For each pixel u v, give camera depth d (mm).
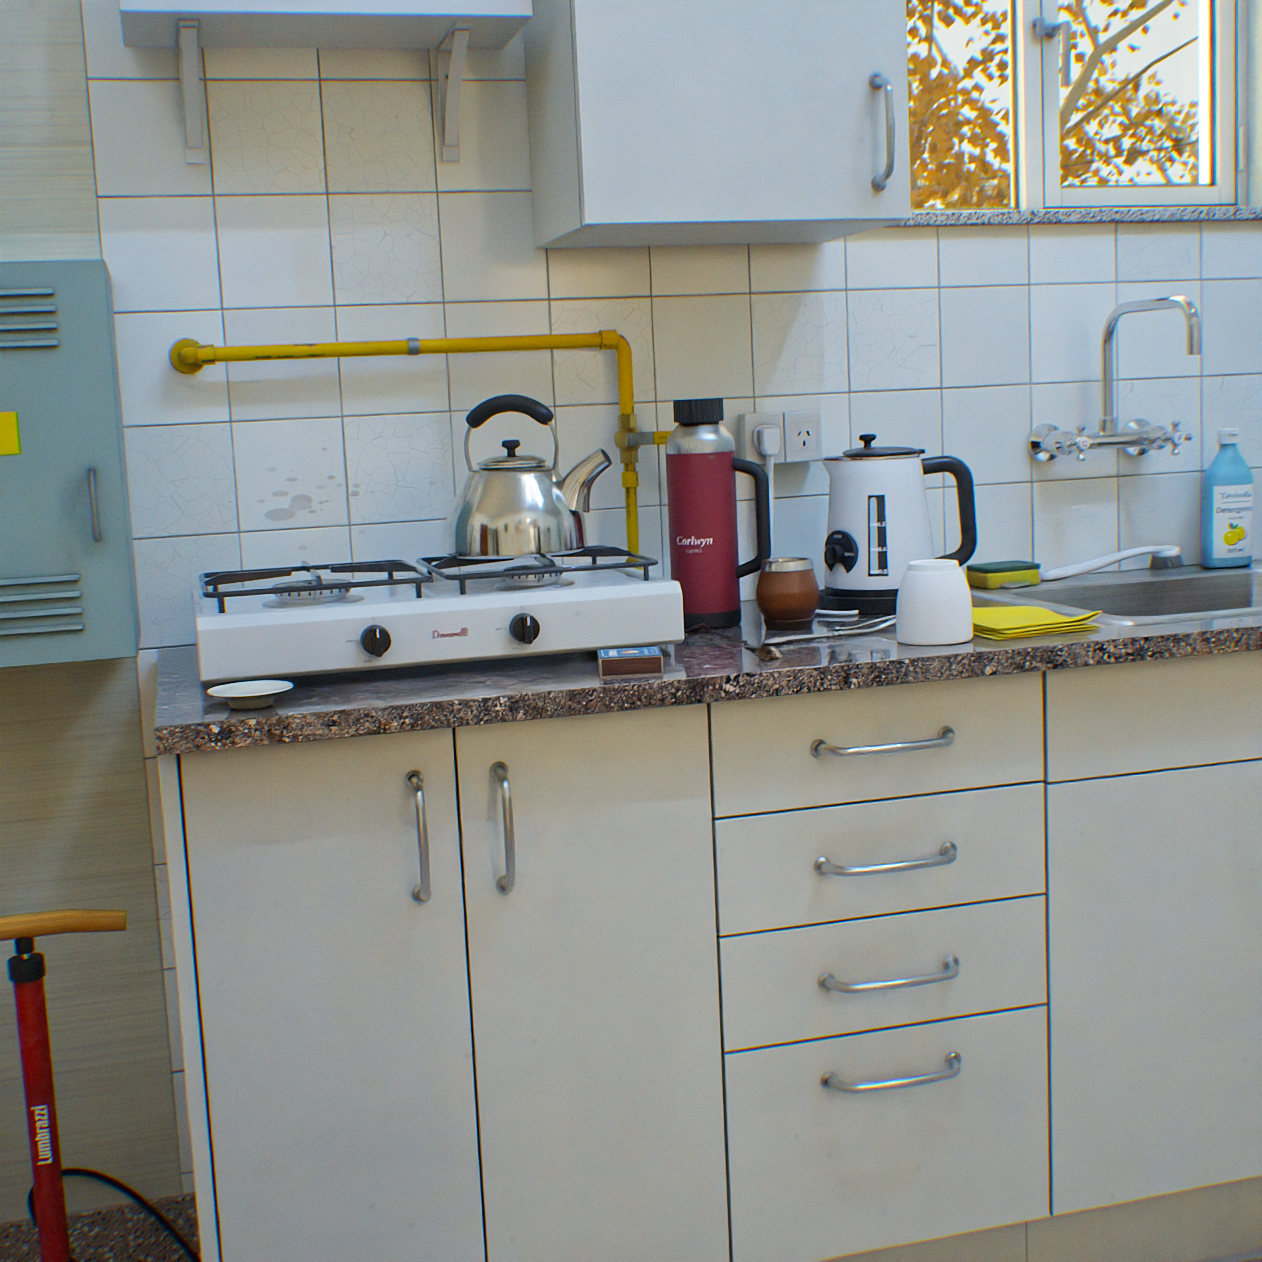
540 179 2271
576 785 1860
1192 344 2322
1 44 2141
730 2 2079
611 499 2422
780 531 2496
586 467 2068
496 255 2339
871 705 1943
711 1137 1952
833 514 2329
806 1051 1972
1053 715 2007
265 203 2249
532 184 2321
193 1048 1781
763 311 2450
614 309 2392
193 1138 1792
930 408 2537
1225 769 2079
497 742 1830
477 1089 1871
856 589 2299
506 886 1820
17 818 2255
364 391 2312
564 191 2146
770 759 1917
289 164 2252
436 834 1824
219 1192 1806
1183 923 2089
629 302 2396
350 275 2289
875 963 1982
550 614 1948
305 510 2310
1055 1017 2056
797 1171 1986
